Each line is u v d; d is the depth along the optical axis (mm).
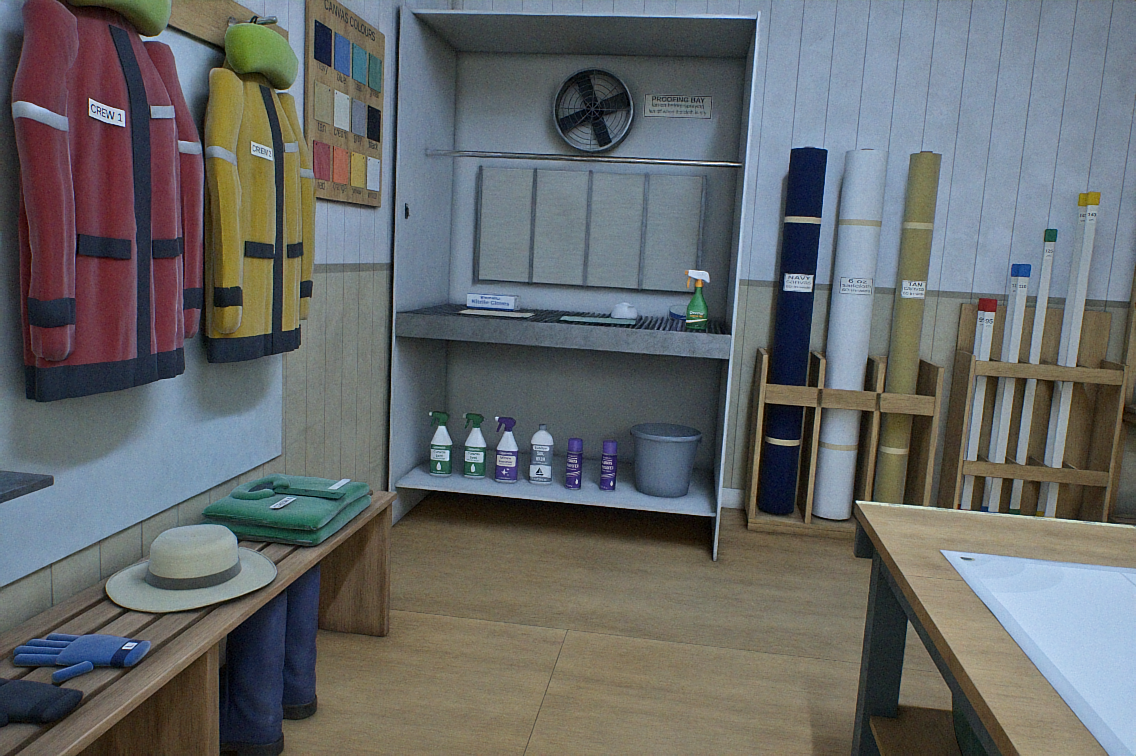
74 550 1676
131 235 1558
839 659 2505
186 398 2013
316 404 2743
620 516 3753
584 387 3988
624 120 3800
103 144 1500
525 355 4008
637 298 3898
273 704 1865
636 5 3742
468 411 4085
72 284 1444
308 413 2690
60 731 1220
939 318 3736
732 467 3954
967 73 3589
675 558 3268
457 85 3885
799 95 3696
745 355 3877
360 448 3144
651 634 2602
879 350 3790
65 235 1408
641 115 3787
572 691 2240
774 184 3760
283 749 1918
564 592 2885
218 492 2200
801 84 3688
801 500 3766
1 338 1461
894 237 3718
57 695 1267
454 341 4049
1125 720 1014
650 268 3834
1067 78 3537
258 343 2076
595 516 3733
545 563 3142
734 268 3317
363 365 3113
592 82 3798
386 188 3209
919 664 2501
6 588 1524
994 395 3724
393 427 3387
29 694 1267
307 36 2473
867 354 3613
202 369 2070
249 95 2004
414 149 3389
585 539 3428
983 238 3666
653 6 3732
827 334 3813
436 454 3560
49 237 1384
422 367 3698
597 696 2221
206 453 2115
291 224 2188
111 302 1532
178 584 1676
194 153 1757
